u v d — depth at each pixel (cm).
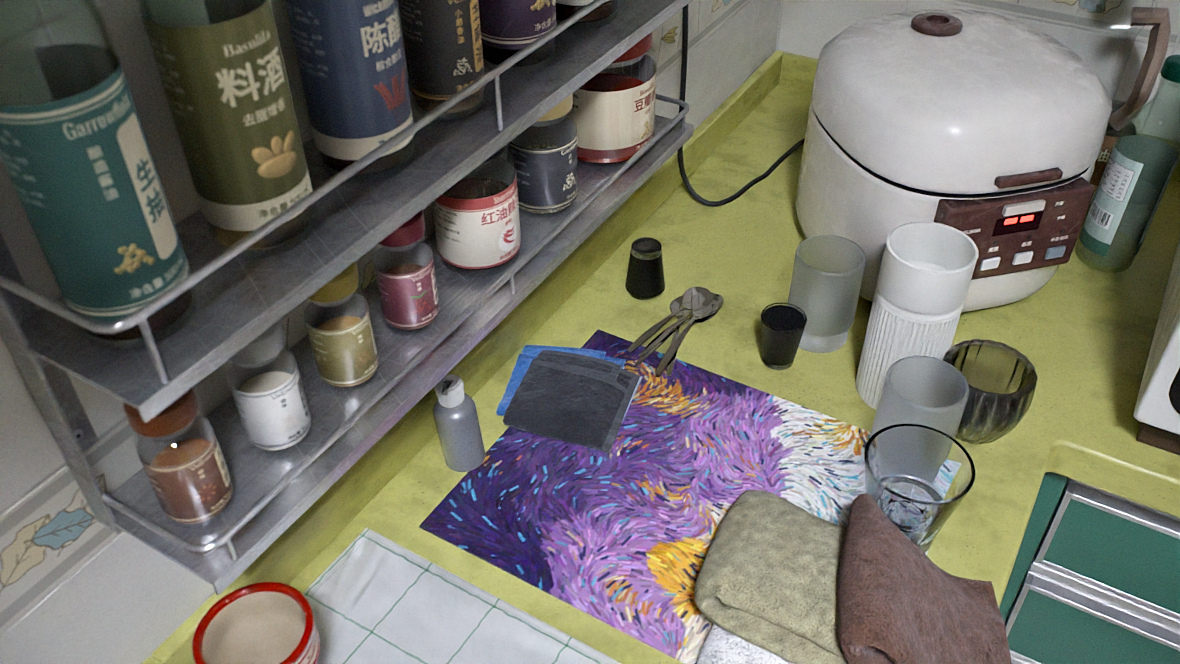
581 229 88.5
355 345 70.5
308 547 85.3
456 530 88.6
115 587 69.5
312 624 68.2
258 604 71.5
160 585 73.3
